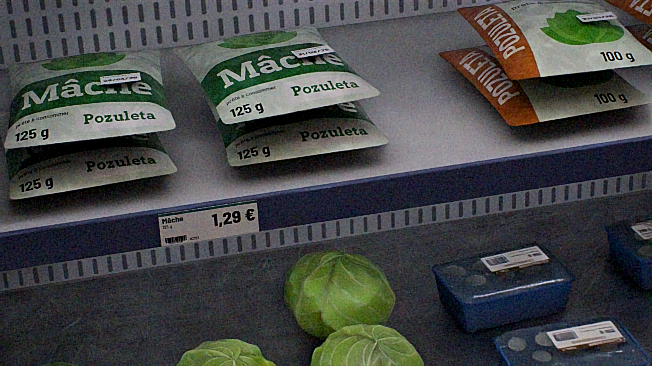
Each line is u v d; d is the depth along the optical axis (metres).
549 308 2.023
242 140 1.669
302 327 1.949
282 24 2.075
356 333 1.781
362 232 2.256
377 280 1.949
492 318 1.995
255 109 1.619
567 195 2.313
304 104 1.629
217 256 2.215
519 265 2.021
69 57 1.744
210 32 2.055
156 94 1.653
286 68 1.671
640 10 1.848
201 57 1.740
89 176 1.615
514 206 2.299
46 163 1.627
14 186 1.610
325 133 1.672
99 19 2.009
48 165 1.624
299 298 1.934
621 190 2.333
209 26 2.051
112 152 1.640
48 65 1.717
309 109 1.701
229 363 1.748
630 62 1.698
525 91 1.736
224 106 1.631
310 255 1.982
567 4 1.808
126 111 1.610
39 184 1.604
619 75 1.786
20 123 1.602
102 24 2.013
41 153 1.642
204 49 1.756
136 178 1.618
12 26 1.985
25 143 1.575
